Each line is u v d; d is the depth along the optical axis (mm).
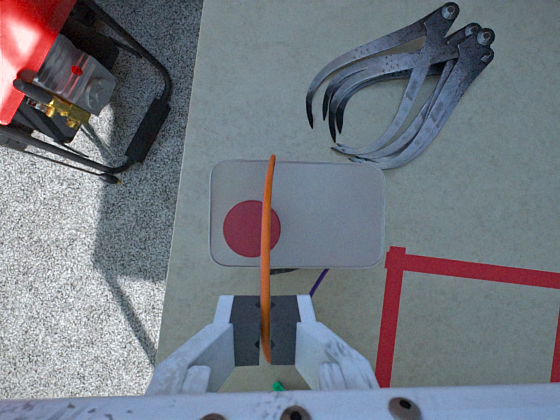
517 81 389
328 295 374
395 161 357
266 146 367
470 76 363
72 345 1129
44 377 1123
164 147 1147
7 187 1108
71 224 1125
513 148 389
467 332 387
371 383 70
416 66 345
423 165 381
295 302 101
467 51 338
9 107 693
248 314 94
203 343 81
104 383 1139
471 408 56
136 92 1138
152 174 1145
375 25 375
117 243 1138
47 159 881
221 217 176
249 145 365
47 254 1120
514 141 389
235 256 176
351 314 376
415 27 345
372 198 182
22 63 669
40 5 654
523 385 63
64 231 1124
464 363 387
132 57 1136
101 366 1137
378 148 358
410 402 55
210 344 81
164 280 1151
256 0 364
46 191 1118
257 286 367
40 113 943
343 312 375
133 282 1143
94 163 989
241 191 176
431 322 383
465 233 386
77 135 1124
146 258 1146
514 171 390
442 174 383
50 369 1125
